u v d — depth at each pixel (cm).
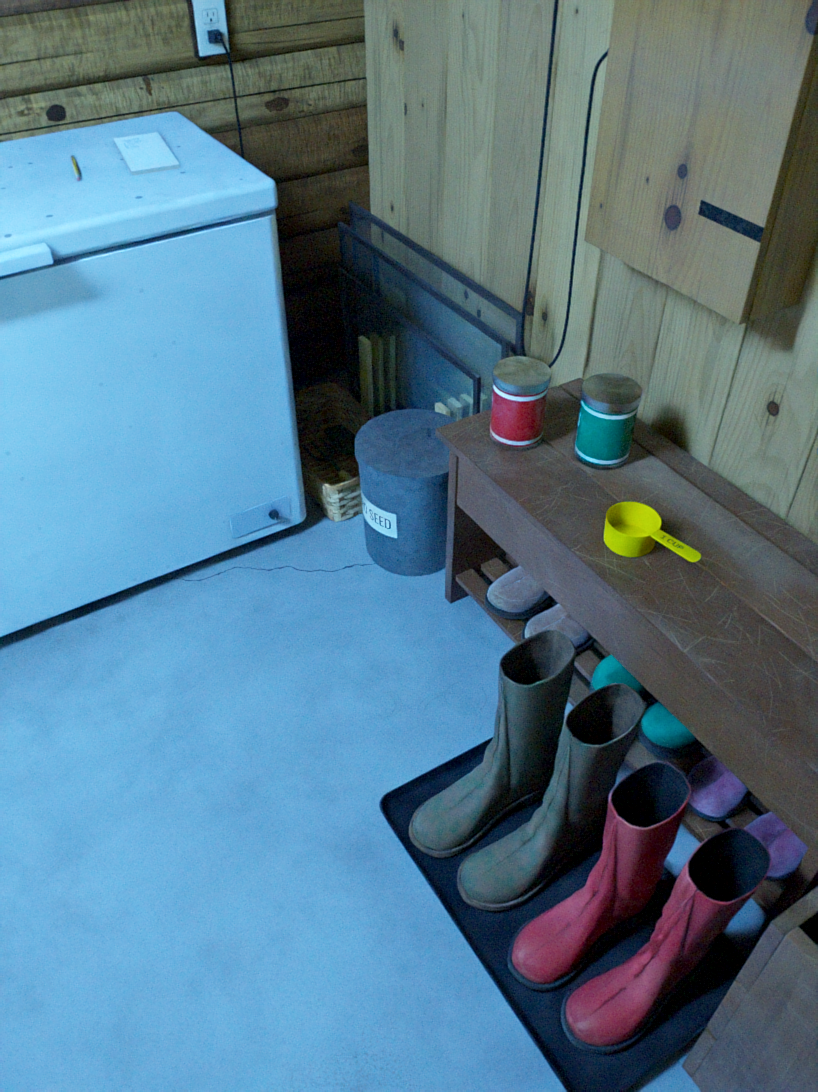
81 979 138.7
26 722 176.1
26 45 180.6
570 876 151.0
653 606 135.7
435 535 199.1
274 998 136.6
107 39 187.9
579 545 146.2
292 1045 131.5
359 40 218.1
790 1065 101.5
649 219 139.7
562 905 140.0
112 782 165.8
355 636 193.0
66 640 192.4
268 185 161.1
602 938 140.4
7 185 160.9
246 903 148.2
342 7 210.1
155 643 191.7
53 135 182.4
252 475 198.7
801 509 151.2
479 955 140.7
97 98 193.9
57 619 197.1
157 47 194.0
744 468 159.3
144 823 159.4
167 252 158.7
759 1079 108.6
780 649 129.0
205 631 194.3
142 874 152.0
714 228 129.3
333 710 178.2
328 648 190.5
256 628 194.9
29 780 166.1
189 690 182.1
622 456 160.1
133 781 165.9
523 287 197.4
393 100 215.8
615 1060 129.2
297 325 255.4
